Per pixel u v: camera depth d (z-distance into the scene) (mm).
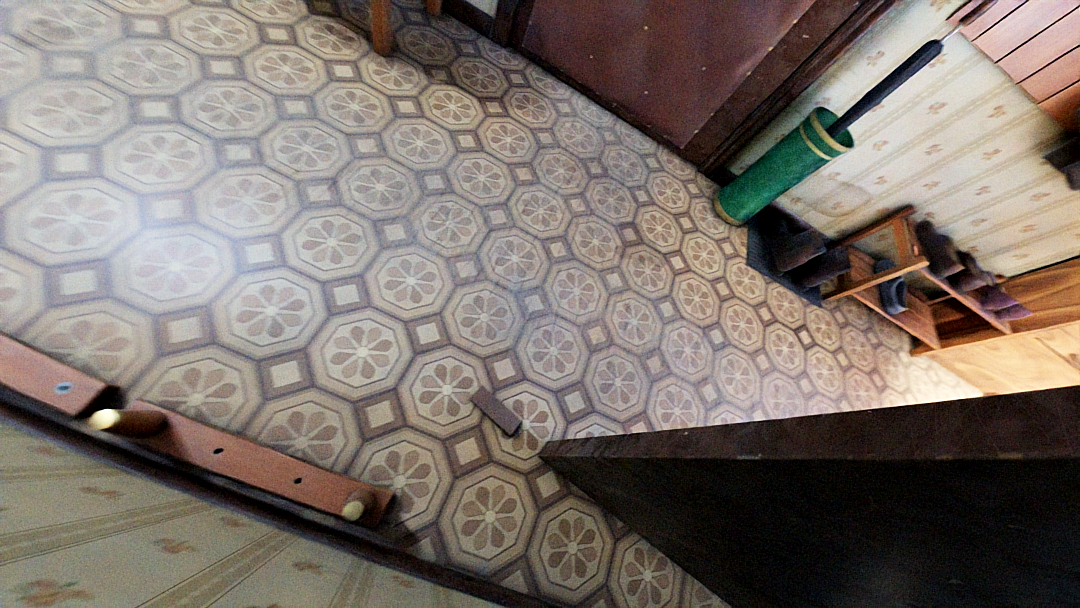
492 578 700
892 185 1287
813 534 340
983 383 1594
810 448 263
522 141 1184
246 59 928
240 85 894
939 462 195
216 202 772
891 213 1373
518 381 872
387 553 617
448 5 1268
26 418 509
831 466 250
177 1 916
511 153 1145
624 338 1035
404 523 682
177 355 649
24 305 593
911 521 244
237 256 748
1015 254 1334
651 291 1141
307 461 654
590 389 934
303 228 820
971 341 1387
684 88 1243
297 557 484
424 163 1010
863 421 243
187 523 443
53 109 718
